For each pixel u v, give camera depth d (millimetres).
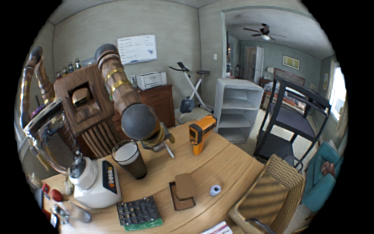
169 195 266
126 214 176
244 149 1248
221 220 176
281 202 140
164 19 1196
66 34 382
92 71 355
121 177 312
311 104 325
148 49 1353
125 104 171
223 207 212
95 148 504
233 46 3560
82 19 431
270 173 250
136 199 245
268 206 156
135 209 201
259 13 850
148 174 335
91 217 130
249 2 543
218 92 1192
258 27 1558
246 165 327
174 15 1226
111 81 177
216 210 208
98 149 522
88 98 374
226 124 1282
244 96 1320
